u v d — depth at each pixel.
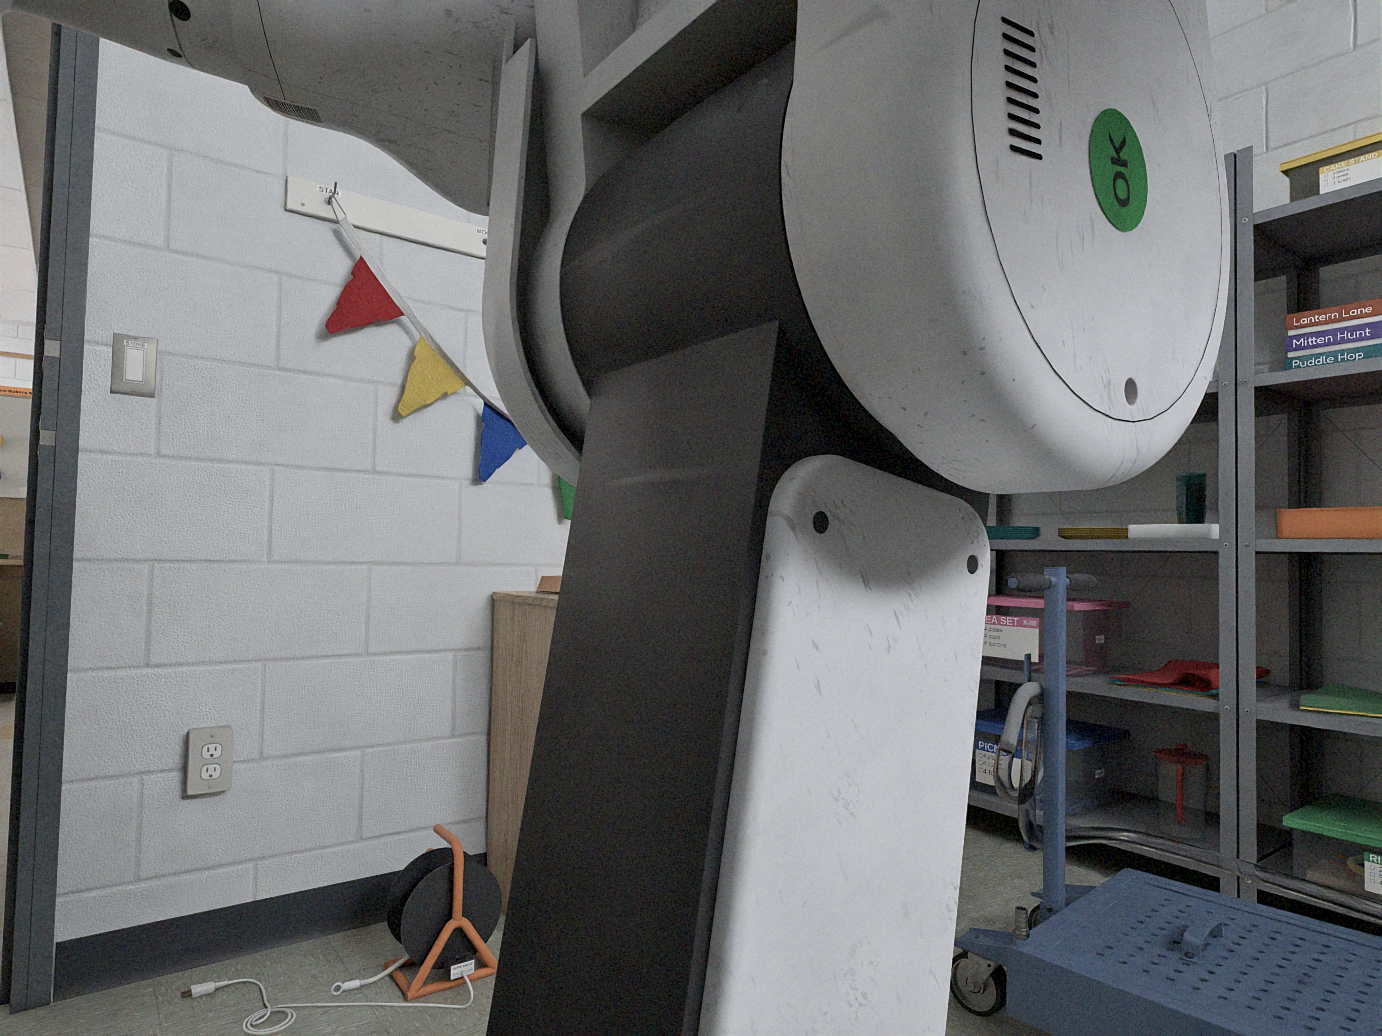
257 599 1.668
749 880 0.198
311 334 1.738
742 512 0.214
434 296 1.898
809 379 0.224
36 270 6.202
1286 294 2.236
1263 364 2.296
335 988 1.521
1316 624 2.152
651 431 0.256
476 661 1.943
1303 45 2.247
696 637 0.219
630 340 0.268
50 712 1.455
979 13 0.169
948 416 0.189
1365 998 1.222
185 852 1.585
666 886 0.209
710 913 0.200
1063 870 1.558
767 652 0.205
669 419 0.249
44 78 3.709
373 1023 1.412
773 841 0.203
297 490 1.716
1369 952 1.369
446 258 1.917
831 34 0.177
